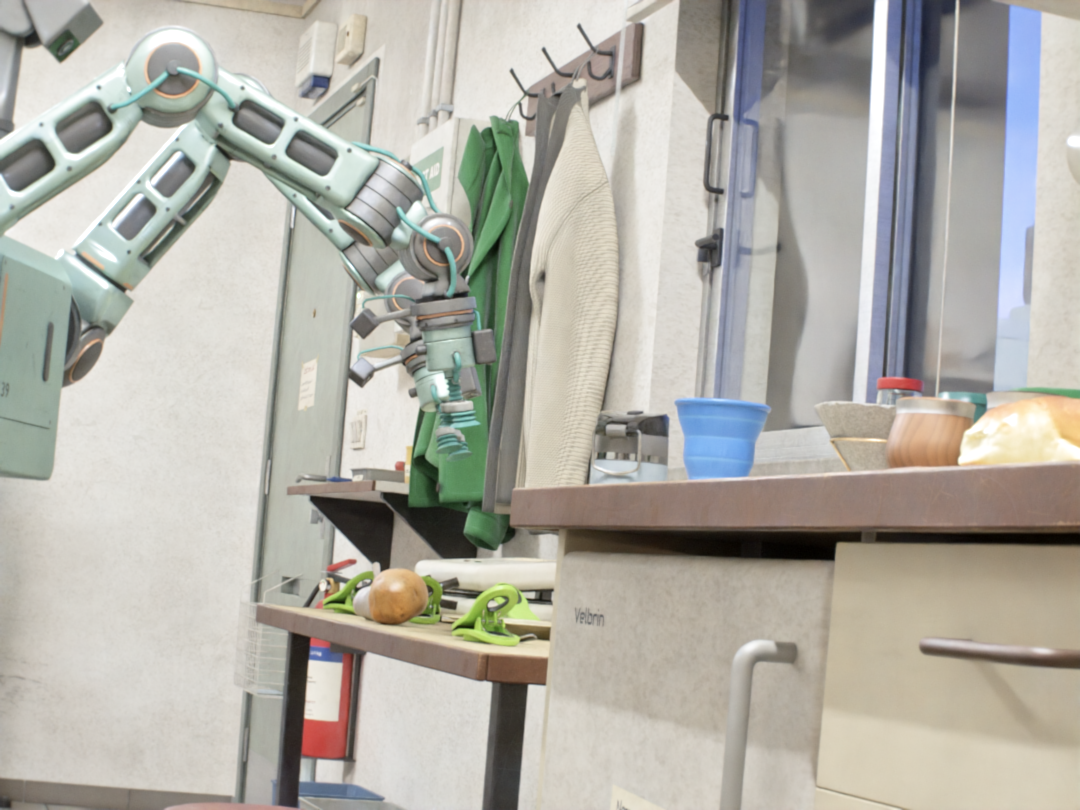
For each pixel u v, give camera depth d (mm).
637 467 2063
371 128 5202
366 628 2326
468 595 2785
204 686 6095
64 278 2340
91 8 2241
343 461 5113
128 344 6077
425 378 2379
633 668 1532
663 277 3194
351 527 4539
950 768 1064
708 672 1399
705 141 3231
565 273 3301
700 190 3224
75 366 2445
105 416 6042
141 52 2024
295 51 6298
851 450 1761
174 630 6074
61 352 2336
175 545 6091
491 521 3637
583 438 3295
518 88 4021
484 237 3694
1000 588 1038
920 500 1082
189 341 6140
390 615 2487
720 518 1333
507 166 3713
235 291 6195
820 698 1240
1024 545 1021
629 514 1489
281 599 5672
